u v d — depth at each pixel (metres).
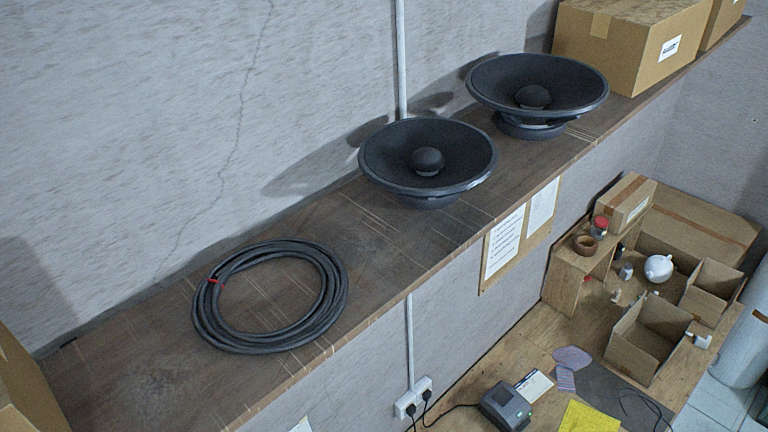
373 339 1.575
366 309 0.830
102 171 0.757
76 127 0.704
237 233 0.999
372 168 0.970
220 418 0.692
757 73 2.481
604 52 1.345
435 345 1.938
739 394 3.026
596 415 2.106
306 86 0.959
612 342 2.218
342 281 0.861
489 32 1.292
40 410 0.569
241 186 0.955
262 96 0.900
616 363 2.264
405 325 1.686
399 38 1.053
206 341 0.779
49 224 0.736
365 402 1.732
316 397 1.489
